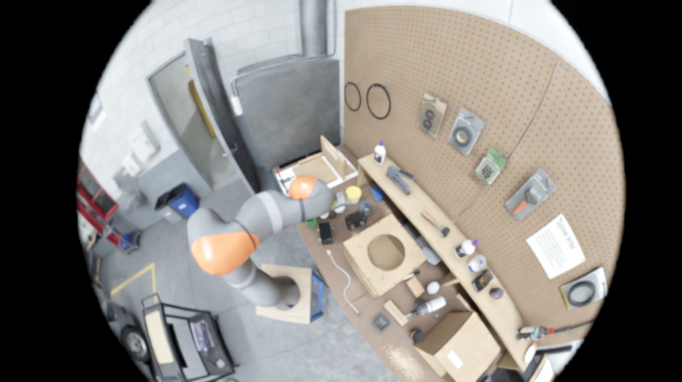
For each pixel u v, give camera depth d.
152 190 1.379
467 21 0.254
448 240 0.715
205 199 2.123
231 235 0.325
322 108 1.246
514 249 0.456
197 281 1.344
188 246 1.603
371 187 1.248
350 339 1.215
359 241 0.769
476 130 0.468
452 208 0.746
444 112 0.568
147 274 1.084
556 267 0.245
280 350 1.071
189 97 1.970
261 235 0.406
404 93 0.697
